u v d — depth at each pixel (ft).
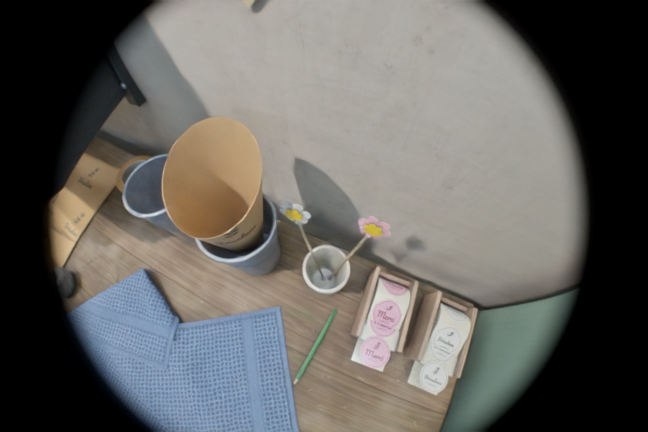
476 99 0.589
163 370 1.252
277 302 1.473
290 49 0.703
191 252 1.600
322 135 0.980
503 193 0.806
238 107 1.052
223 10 0.660
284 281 1.530
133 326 1.342
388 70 0.636
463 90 0.586
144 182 1.303
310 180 1.325
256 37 0.709
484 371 1.213
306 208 1.670
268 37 0.694
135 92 1.237
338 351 1.358
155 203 1.419
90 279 1.484
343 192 1.282
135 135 1.930
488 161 0.730
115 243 1.610
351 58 0.651
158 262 1.562
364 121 0.828
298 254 1.610
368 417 1.204
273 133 1.109
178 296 1.469
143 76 1.130
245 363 1.309
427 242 1.342
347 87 0.740
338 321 1.432
